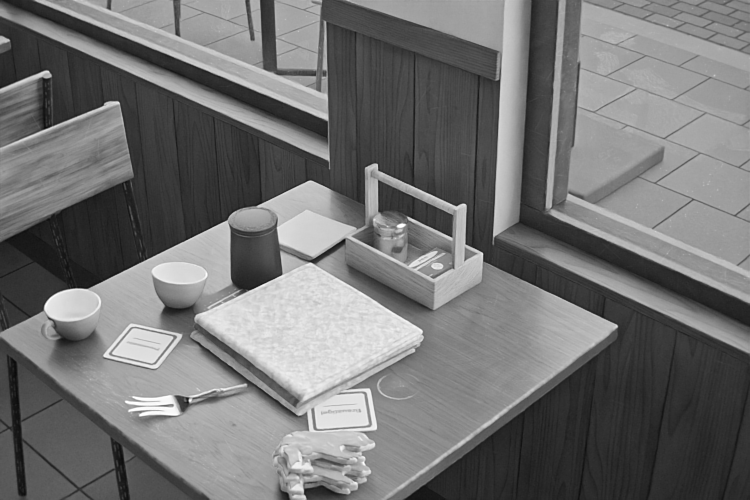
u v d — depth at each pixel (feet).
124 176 8.136
